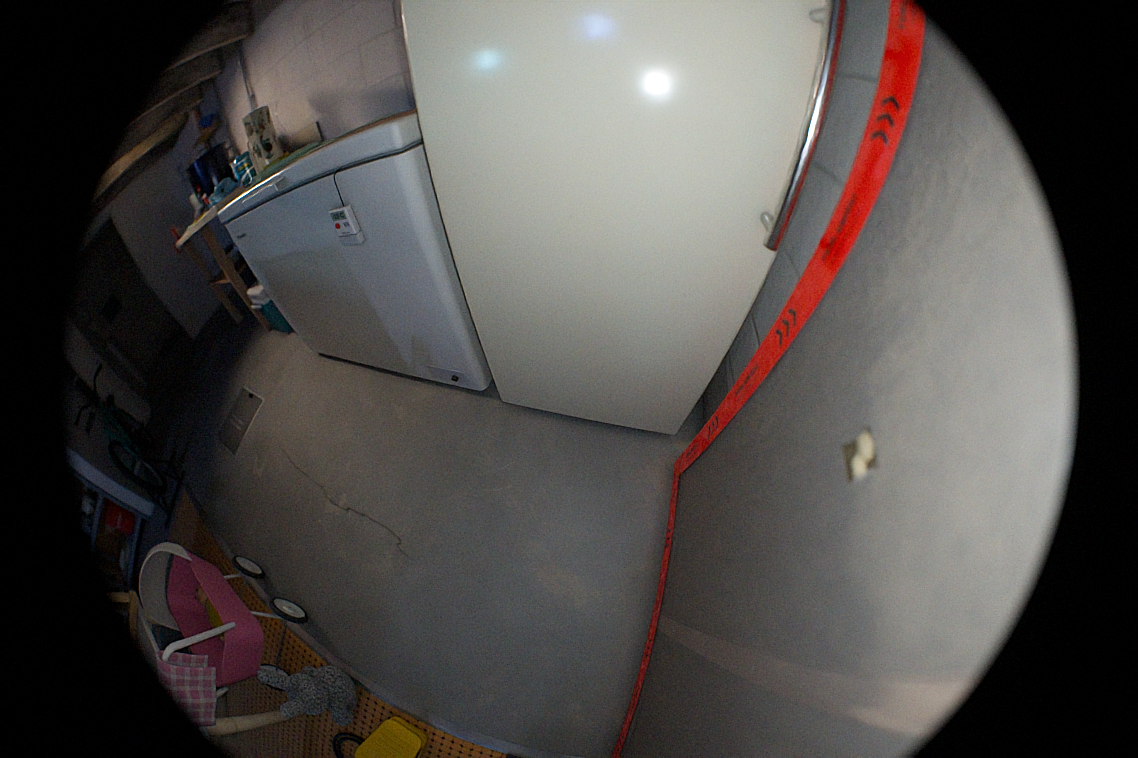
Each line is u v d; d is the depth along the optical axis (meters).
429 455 0.893
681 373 0.643
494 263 0.517
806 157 0.201
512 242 0.473
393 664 0.501
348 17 0.339
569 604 0.649
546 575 0.696
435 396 1.020
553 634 0.600
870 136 0.128
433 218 0.514
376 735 0.292
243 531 0.637
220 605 0.253
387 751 0.260
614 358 0.658
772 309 0.561
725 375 0.819
